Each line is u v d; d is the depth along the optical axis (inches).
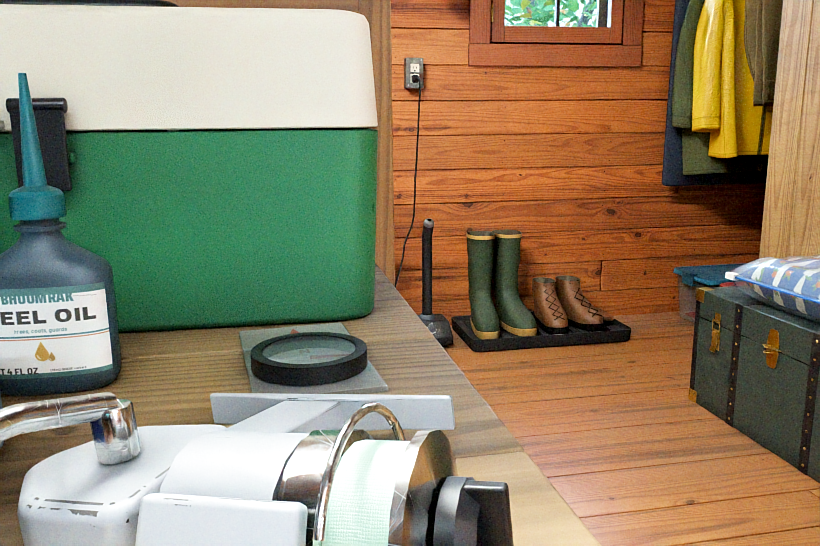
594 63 116.57
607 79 118.29
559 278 121.59
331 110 15.91
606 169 121.51
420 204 116.51
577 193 121.37
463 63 113.13
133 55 15.09
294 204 16.23
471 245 113.13
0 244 15.42
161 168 15.58
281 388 12.99
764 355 75.25
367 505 6.04
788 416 72.17
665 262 127.31
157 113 15.33
